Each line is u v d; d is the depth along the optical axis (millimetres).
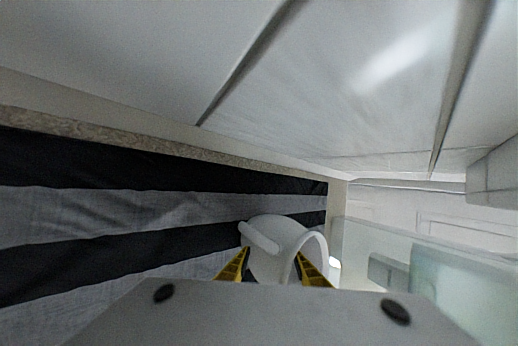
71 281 89
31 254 80
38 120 80
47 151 82
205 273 145
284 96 57
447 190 295
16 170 76
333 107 61
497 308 576
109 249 99
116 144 100
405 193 822
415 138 84
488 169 93
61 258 86
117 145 101
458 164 132
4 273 75
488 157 97
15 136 75
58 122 84
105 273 99
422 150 104
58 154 84
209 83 55
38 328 82
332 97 54
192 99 69
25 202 78
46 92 70
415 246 776
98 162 94
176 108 81
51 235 84
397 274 255
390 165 174
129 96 73
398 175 256
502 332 565
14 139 75
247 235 95
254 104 66
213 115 84
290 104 63
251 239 93
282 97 58
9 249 75
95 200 94
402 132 78
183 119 97
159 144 116
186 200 131
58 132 84
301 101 60
